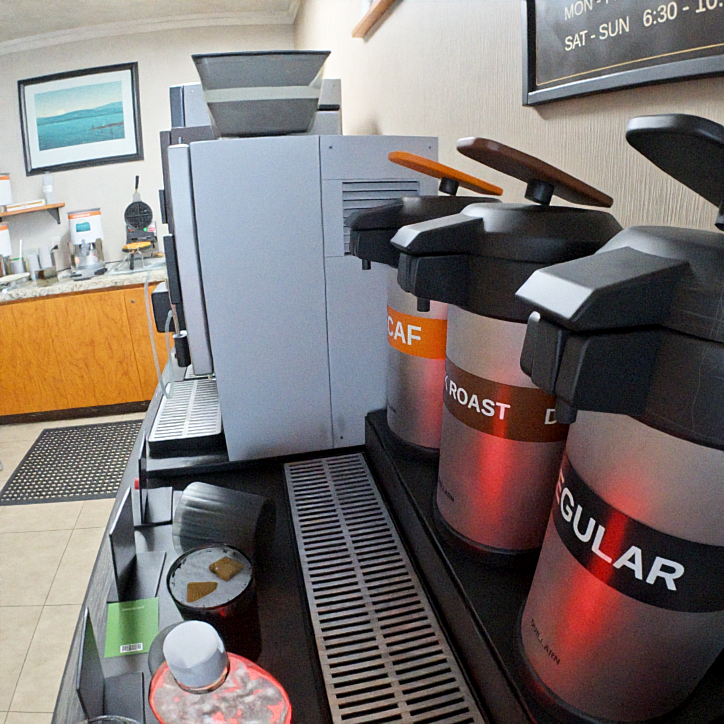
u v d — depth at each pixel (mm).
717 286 158
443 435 456
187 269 624
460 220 350
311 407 742
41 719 1021
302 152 599
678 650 211
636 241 201
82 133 2815
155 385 2831
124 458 2389
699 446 176
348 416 763
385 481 654
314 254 655
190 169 579
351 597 484
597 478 229
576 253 313
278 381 713
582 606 246
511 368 359
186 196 588
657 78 343
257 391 711
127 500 519
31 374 2609
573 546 251
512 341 351
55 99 2675
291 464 734
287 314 678
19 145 2730
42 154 2791
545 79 513
